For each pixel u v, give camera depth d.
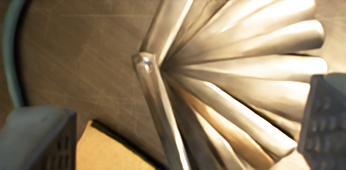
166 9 0.183
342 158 0.069
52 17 0.250
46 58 0.276
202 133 0.225
